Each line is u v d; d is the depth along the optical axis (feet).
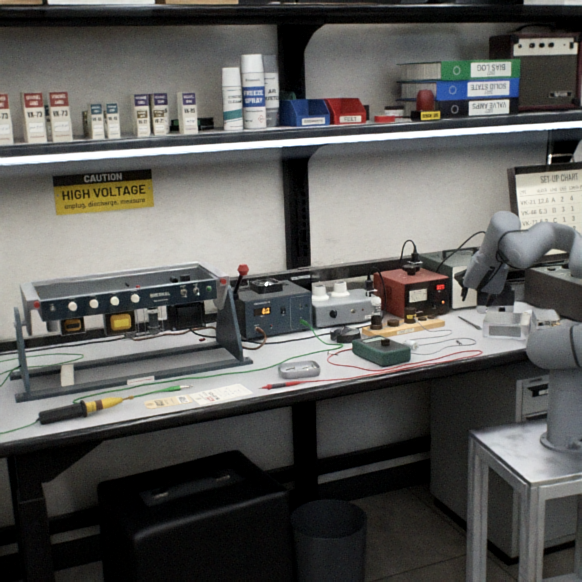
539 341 6.473
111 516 7.722
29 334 6.942
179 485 7.965
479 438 7.058
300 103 8.474
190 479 7.861
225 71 7.557
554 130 10.293
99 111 7.191
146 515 7.332
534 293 8.962
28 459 6.306
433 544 9.325
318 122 8.018
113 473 9.106
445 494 9.807
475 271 6.983
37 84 8.004
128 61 8.280
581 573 7.761
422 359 7.473
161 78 8.436
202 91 8.621
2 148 6.798
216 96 8.687
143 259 8.747
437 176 9.891
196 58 8.529
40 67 7.983
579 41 9.013
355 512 8.274
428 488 10.600
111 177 8.437
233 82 7.567
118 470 9.121
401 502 10.276
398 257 9.603
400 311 8.659
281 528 7.811
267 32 8.754
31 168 8.139
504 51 8.943
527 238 6.462
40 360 7.835
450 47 9.607
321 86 9.105
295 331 8.451
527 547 6.415
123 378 7.152
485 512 7.319
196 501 7.613
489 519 8.998
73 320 6.968
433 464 9.986
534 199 9.287
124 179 8.491
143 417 6.396
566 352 6.250
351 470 10.279
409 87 8.913
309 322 8.403
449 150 9.880
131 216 8.606
